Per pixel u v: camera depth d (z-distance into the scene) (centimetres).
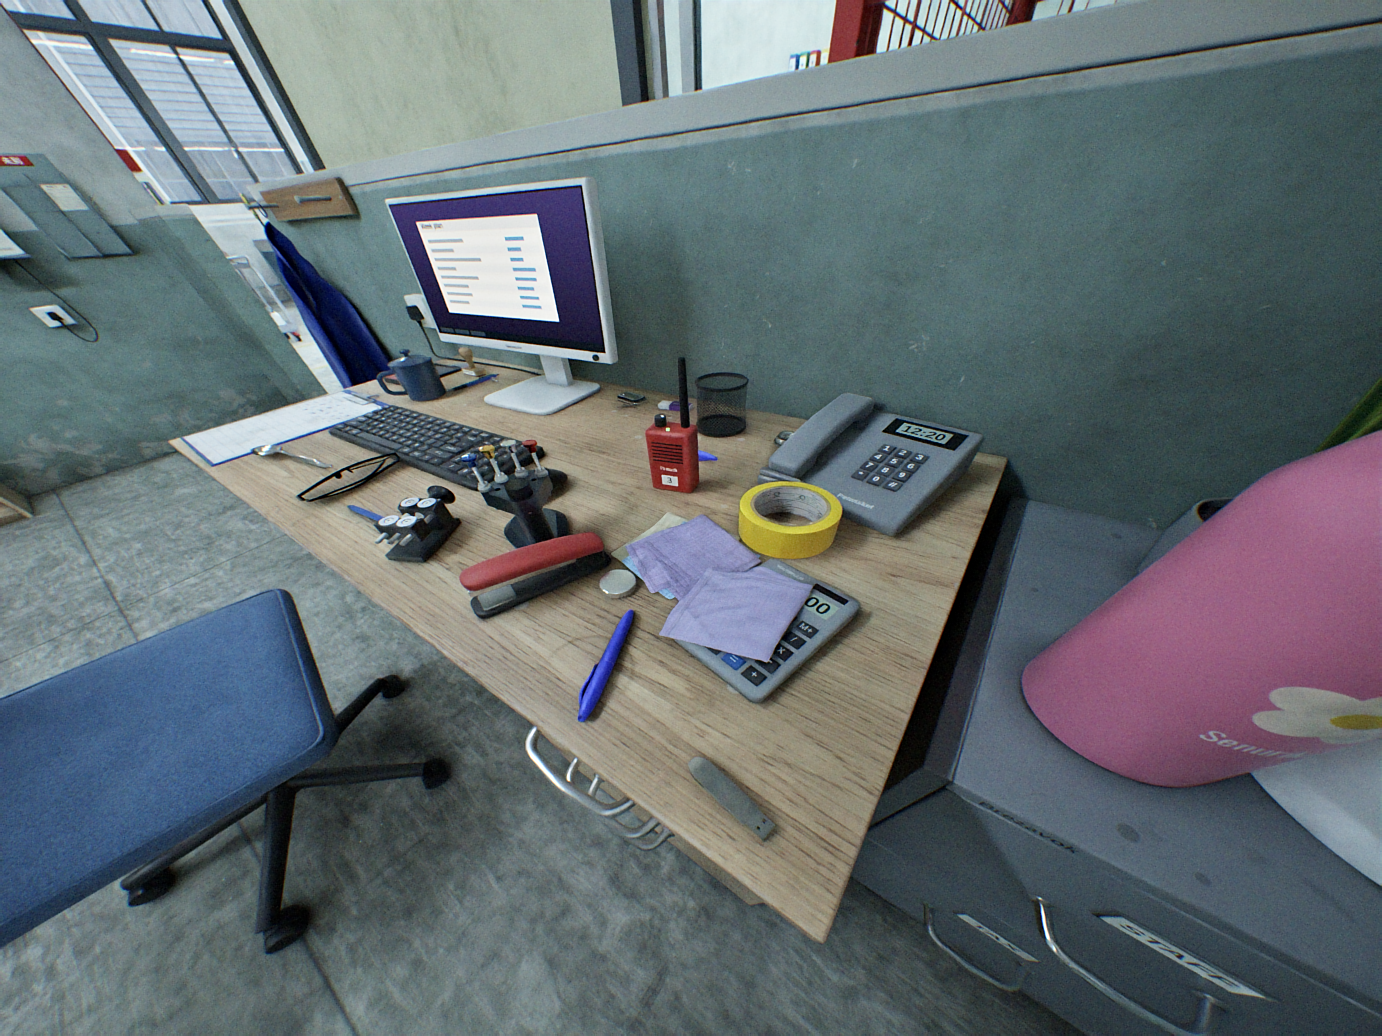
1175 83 34.9
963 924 57.8
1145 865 29.4
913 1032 61.7
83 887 48.3
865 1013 63.4
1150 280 42.6
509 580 42.1
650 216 65.9
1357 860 28.4
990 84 40.3
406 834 85.4
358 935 73.8
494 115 83.2
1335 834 29.3
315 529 56.9
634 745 31.8
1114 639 30.0
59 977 72.0
